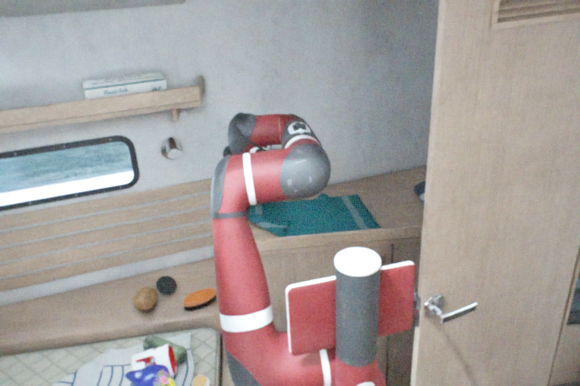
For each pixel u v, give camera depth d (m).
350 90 1.908
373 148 2.045
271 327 1.050
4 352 1.545
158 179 1.782
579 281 2.112
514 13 1.095
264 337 1.030
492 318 1.494
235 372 1.036
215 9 1.627
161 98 1.530
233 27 1.669
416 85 2.000
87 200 1.723
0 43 1.459
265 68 1.760
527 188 1.340
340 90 1.893
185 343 1.530
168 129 1.725
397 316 1.029
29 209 1.668
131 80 1.536
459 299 1.391
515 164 1.283
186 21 1.611
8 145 1.571
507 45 1.124
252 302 1.017
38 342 1.550
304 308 0.957
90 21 1.517
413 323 1.818
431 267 1.291
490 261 1.388
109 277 1.862
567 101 1.280
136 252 1.853
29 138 1.584
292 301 0.946
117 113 1.502
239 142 1.385
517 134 1.245
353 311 0.927
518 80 1.178
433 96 1.105
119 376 1.425
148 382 1.250
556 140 1.318
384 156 2.079
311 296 0.950
